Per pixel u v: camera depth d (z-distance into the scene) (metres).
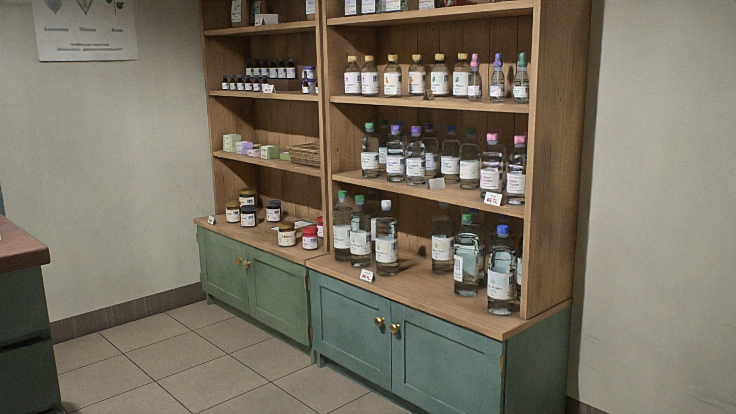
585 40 1.782
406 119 2.385
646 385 1.858
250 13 2.881
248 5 2.910
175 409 2.239
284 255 2.508
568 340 2.020
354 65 2.374
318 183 2.880
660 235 1.747
